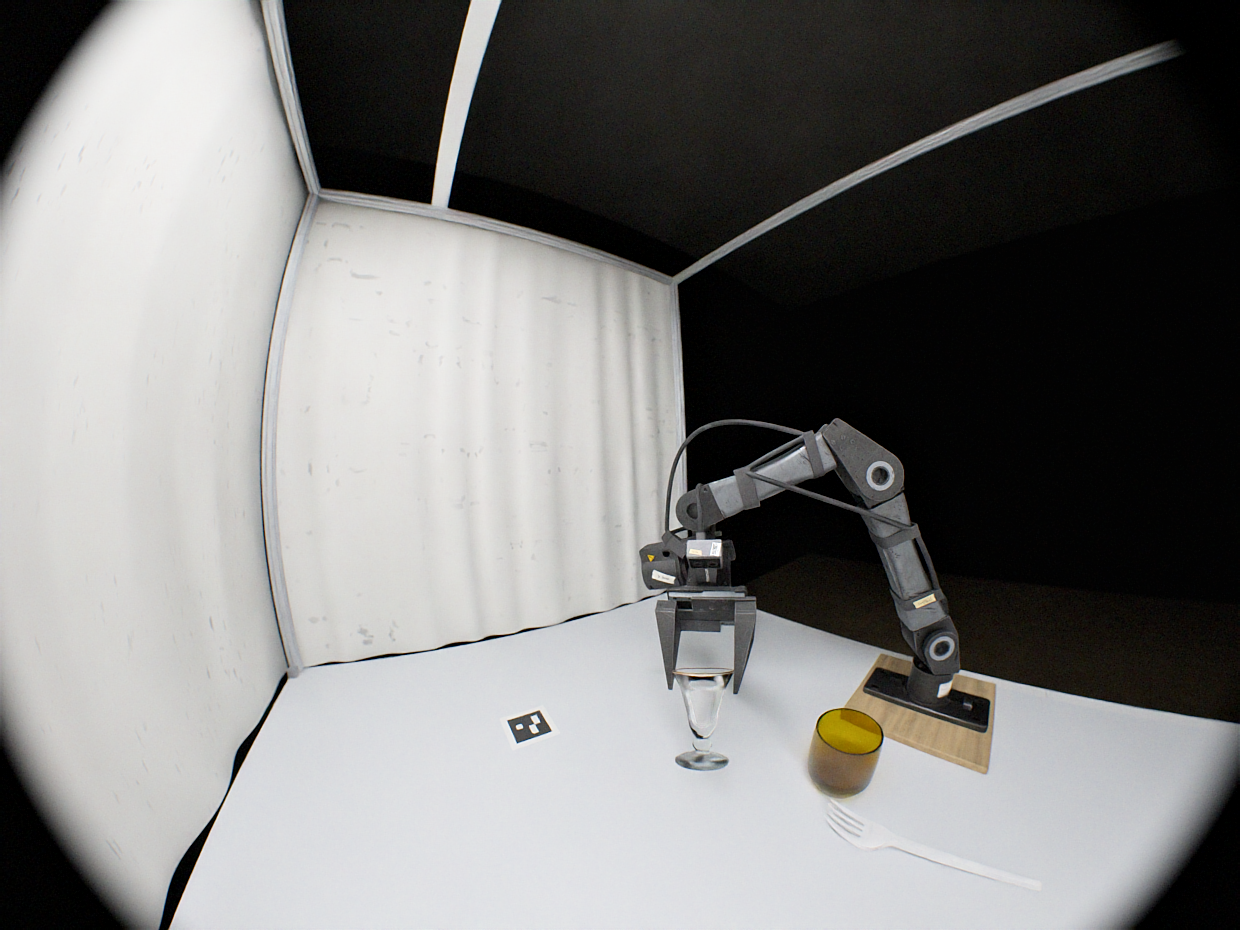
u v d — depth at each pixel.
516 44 0.882
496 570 0.666
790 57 0.916
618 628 0.711
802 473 0.393
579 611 0.782
